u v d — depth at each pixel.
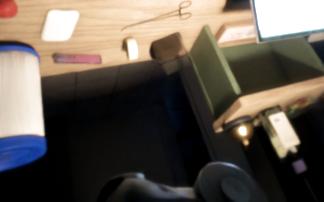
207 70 0.841
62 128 2.698
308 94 0.835
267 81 0.947
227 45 0.953
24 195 2.311
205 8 0.778
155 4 0.693
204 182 0.067
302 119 2.404
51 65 0.744
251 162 1.833
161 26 0.775
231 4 0.807
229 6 0.811
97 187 2.778
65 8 0.602
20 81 0.559
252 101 0.706
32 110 0.542
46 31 0.615
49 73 0.770
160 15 0.734
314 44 1.127
